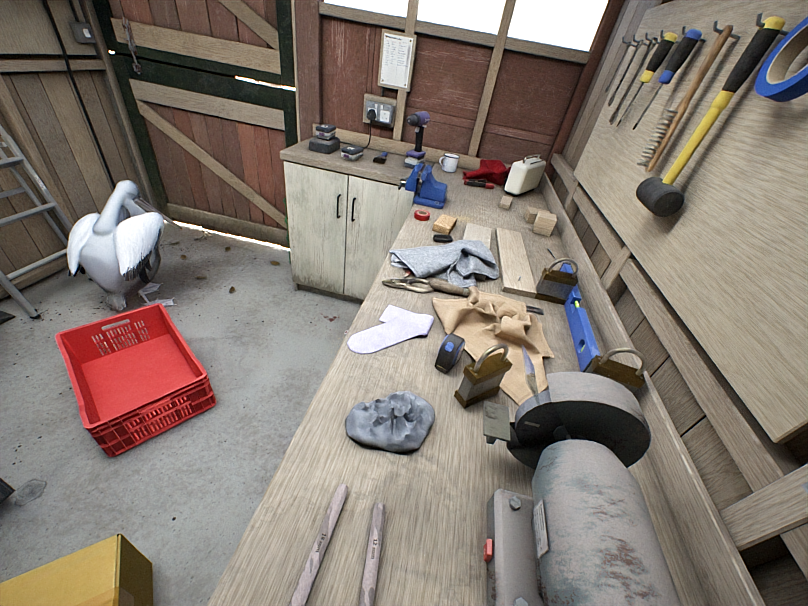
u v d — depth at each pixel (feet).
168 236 8.373
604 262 3.509
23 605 2.508
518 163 5.254
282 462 1.649
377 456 1.744
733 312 1.673
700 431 1.916
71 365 4.484
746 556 1.444
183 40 6.190
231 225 8.413
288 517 1.470
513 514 1.463
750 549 1.406
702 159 2.151
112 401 4.764
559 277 2.983
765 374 1.450
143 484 4.057
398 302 2.805
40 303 6.045
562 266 3.478
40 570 2.675
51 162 6.265
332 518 1.446
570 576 1.015
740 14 2.124
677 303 2.066
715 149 2.059
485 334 2.571
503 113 5.933
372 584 1.293
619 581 0.952
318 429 1.812
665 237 2.328
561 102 5.679
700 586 1.499
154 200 8.425
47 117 6.035
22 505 3.721
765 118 1.758
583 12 5.093
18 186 5.868
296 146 5.912
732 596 1.360
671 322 2.150
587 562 1.011
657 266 2.339
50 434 4.342
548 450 1.396
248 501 4.083
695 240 2.043
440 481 1.692
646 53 3.035
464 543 1.493
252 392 5.271
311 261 6.792
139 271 5.525
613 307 2.817
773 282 1.511
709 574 1.472
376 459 1.731
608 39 5.013
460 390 2.054
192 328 6.122
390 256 3.385
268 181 7.599
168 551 3.600
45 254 6.514
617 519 1.079
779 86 1.522
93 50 6.321
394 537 1.470
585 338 2.539
